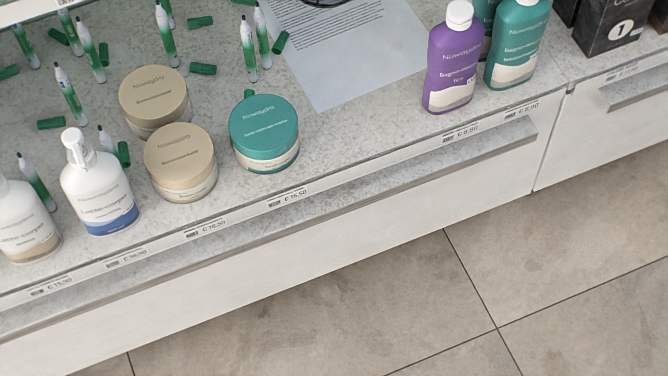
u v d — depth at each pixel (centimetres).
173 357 152.4
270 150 115.8
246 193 119.7
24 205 104.9
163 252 120.7
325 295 157.6
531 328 153.7
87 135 124.9
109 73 130.2
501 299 156.5
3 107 127.6
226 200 119.3
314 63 130.3
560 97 129.1
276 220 122.8
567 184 167.7
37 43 133.3
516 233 162.8
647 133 154.4
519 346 152.1
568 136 142.5
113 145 112.3
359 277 159.1
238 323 155.3
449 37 111.9
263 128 117.4
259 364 151.5
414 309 155.9
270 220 122.8
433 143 125.2
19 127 125.8
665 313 154.5
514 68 123.1
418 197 138.8
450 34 111.8
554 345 152.1
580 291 156.9
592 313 154.8
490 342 152.6
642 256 160.0
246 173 121.3
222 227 122.1
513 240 162.1
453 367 150.6
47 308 117.0
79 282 118.8
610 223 163.4
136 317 134.0
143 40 133.1
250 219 123.0
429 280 158.6
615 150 154.9
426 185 136.5
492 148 127.9
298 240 134.5
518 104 127.1
